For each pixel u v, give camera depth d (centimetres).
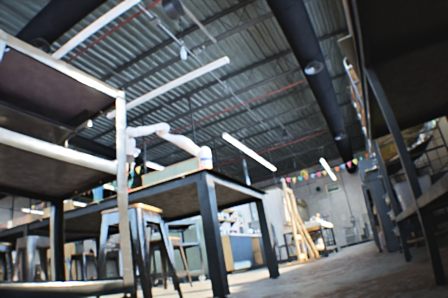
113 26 442.9
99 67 532.1
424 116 167.2
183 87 635.5
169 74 589.3
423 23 87.0
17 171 109.1
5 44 88.5
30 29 308.7
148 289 152.8
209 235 193.2
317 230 770.1
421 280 87.9
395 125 92.1
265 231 290.0
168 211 317.3
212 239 191.3
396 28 89.1
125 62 534.2
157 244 351.3
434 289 69.4
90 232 376.4
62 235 139.1
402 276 108.8
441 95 142.3
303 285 171.2
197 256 542.4
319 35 542.9
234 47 546.4
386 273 131.7
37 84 118.6
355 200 1224.0
